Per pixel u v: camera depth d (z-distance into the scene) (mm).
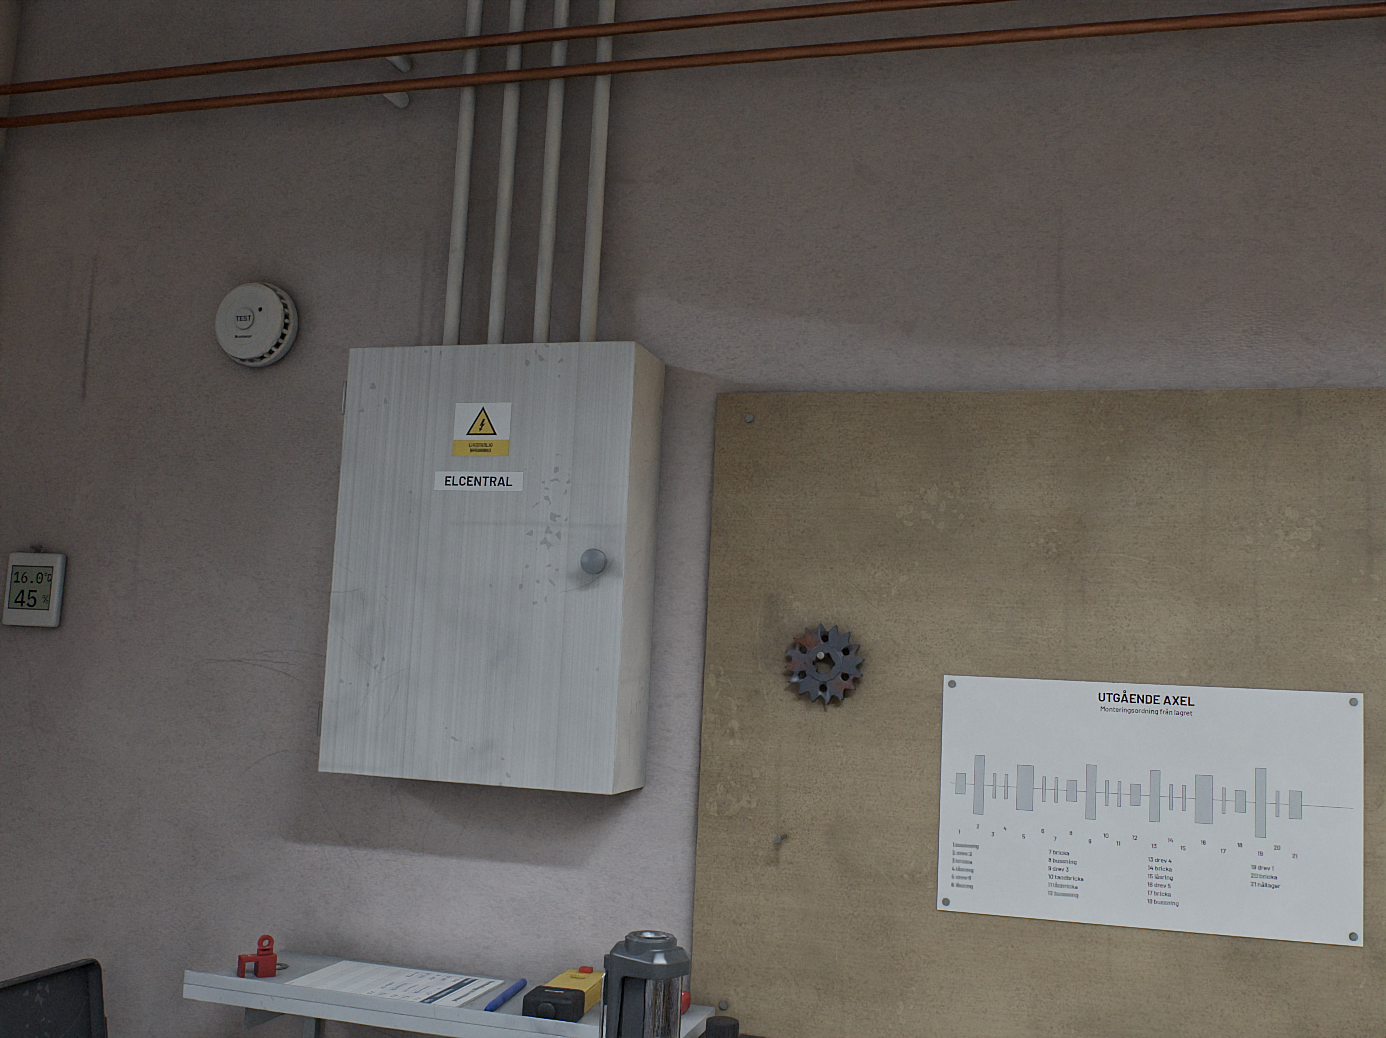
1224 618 1377
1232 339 1424
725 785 1501
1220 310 1431
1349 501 1357
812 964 1451
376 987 1475
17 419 1857
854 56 1580
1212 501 1394
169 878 1703
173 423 1783
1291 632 1358
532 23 1705
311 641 1686
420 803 1619
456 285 1648
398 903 1611
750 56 1562
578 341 1634
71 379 1839
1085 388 1461
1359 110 1415
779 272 1574
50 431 1838
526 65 1700
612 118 1658
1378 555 1344
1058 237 1488
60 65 1913
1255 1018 1324
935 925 1420
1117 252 1468
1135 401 1428
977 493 1463
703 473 1570
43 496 1829
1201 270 1441
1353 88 1420
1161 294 1450
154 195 1837
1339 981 1307
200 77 1840
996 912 1403
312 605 1692
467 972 1577
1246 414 1395
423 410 1551
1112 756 1390
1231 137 1449
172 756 1723
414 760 1502
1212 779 1361
